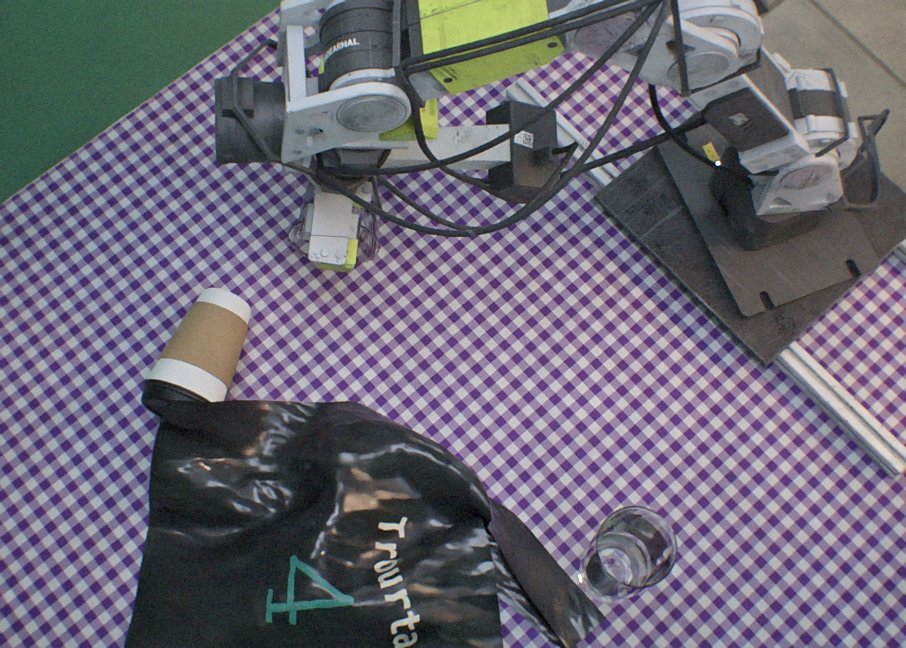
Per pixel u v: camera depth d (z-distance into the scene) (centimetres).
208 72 101.4
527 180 79.6
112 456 89.2
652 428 89.7
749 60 70.7
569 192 97.0
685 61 63.0
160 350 92.3
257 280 94.3
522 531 86.1
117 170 98.0
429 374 91.4
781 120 73.7
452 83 64.6
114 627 84.7
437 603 81.3
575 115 99.6
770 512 87.3
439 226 95.9
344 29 64.8
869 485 87.9
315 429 88.9
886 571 85.6
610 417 90.0
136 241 95.7
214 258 95.1
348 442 85.5
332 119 66.2
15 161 93.9
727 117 71.9
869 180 94.2
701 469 88.5
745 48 64.9
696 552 86.2
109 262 95.0
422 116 69.6
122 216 96.5
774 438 89.3
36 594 85.5
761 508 87.4
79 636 84.4
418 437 85.6
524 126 62.4
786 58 184.2
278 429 89.5
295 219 96.3
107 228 96.1
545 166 80.9
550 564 85.5
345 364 91.7
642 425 89.7
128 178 97.8
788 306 90.3
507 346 92.1
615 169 95.4
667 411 90.1
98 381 91.4
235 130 70.2
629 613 84.7
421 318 93.0
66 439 89.7
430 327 92.8
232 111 69.2
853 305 93.1
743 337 89.5
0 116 88.4
